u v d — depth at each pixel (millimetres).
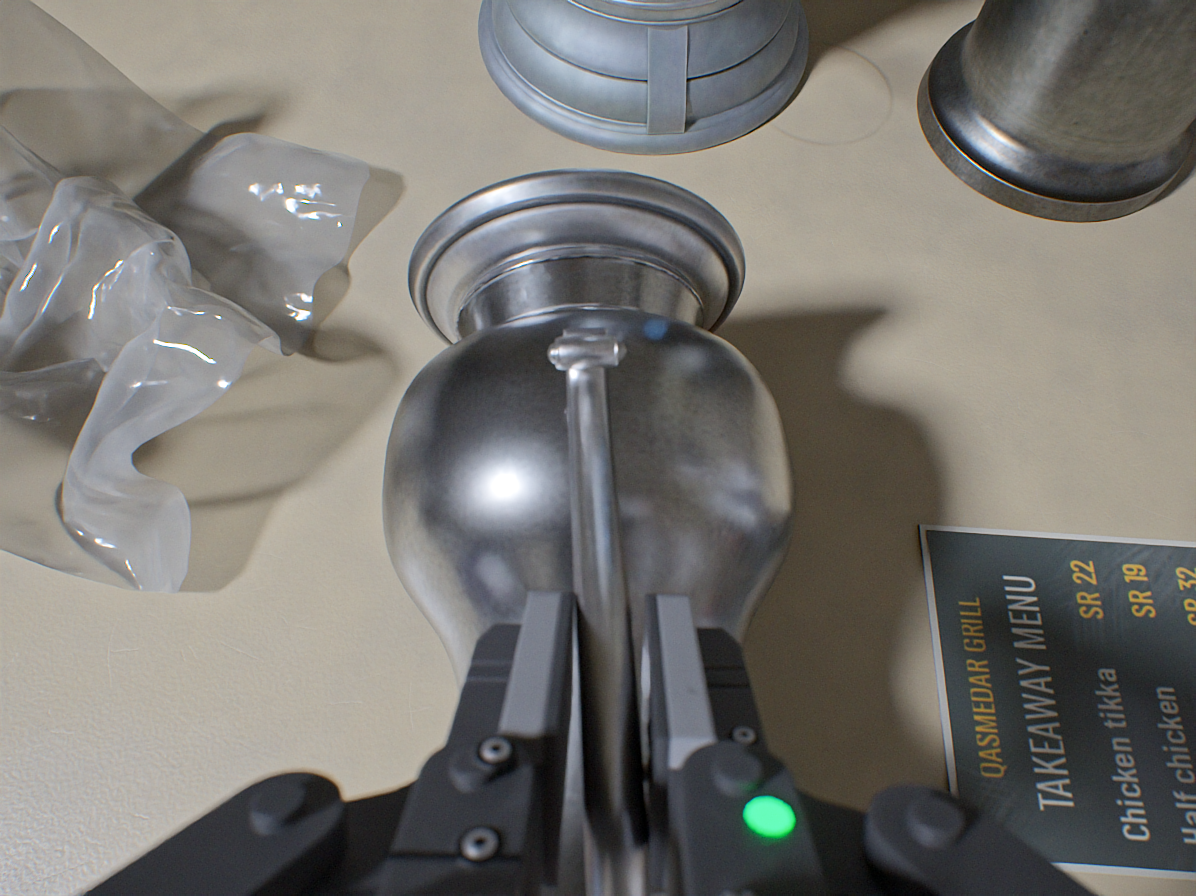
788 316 299
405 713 236
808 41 354
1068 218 320
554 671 103
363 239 308
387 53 351
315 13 360
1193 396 290
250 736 232
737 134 334
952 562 259
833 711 240
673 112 319
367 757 231
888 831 77
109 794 225
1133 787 232
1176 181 333
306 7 361
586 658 113
